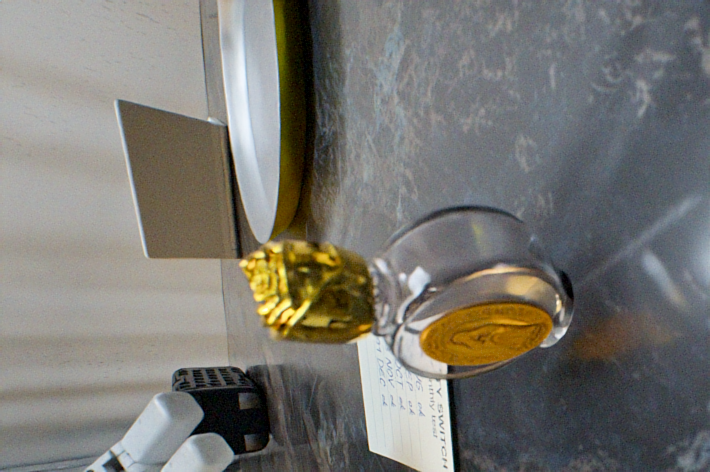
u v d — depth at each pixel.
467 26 0.125
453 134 0.138
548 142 0.107
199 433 0.504
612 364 0.101
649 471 0.097
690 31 0.077
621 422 0.102
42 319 0.660
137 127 0.413
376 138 0.184
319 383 0.321
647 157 0.087
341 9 0.193
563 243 0.108
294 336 0.071
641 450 0.098
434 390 0.170
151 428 0.146
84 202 0.589
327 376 0.301
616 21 0.088
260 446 0.550
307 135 0.258
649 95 0.084
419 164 0.158
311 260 0.069
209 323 0.801
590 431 0.110
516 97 0.113
